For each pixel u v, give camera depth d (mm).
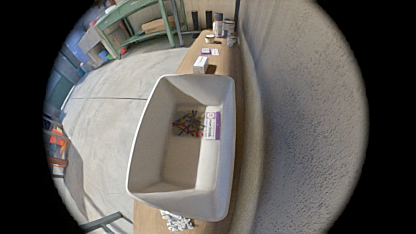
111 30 695
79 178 349
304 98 113
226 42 536
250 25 394
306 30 67
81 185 326
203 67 363
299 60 112
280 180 141
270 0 125
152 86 663
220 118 307
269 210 131
